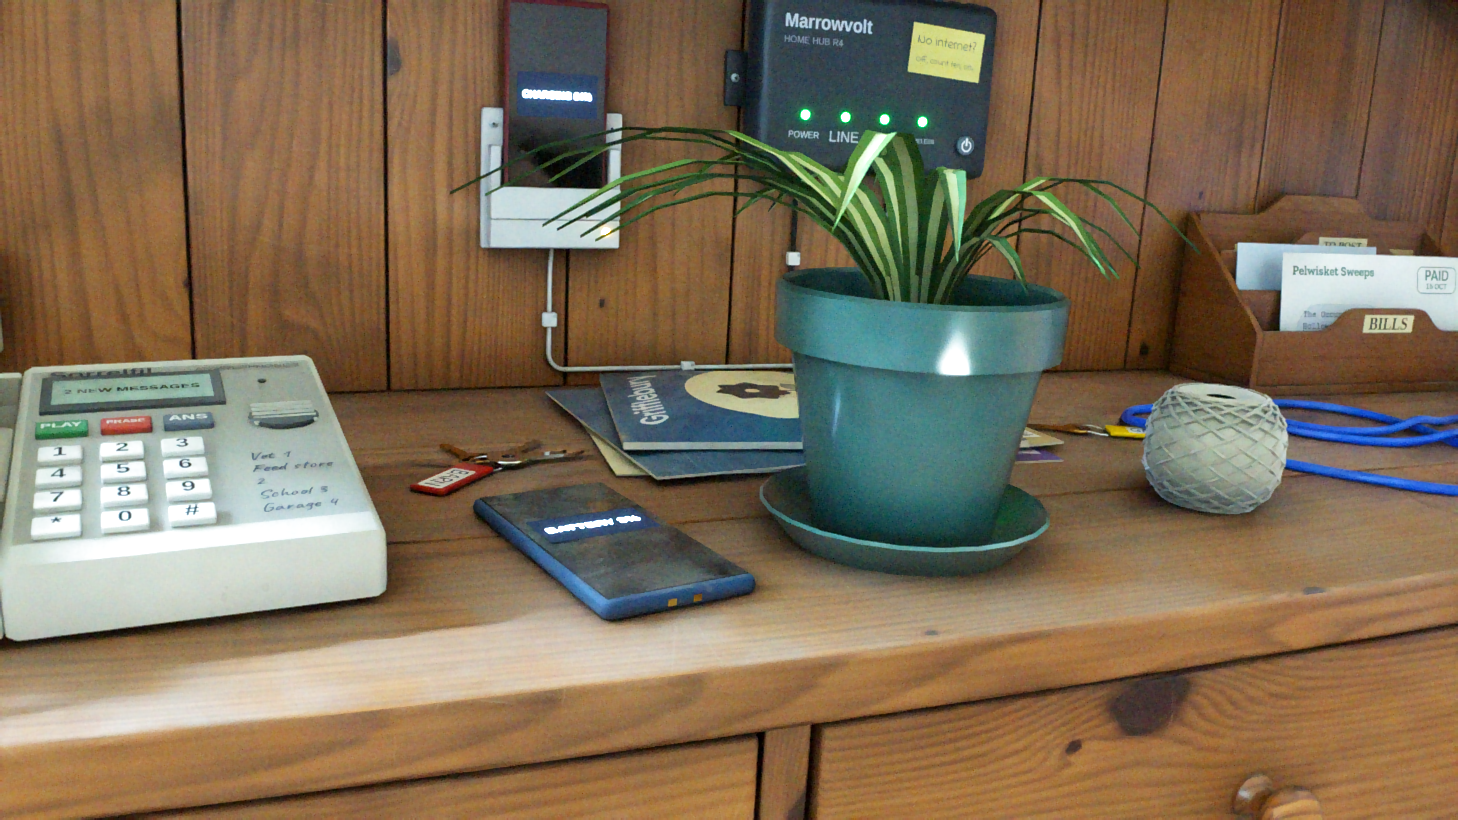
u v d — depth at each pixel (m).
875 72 0.861
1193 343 1.023
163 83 0.731
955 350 0.494
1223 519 0.633
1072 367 1.030
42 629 0.411
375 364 0.820
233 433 0.521
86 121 0.721
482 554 0.529
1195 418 0.630
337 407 0.777
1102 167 0.992
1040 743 0.527
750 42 0.845
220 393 0.553
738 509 0.610
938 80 0.880
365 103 0.777
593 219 0.827
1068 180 0.491
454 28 0.785
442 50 0.786
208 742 0.369
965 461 0.525
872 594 0.506
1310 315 0.995
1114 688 0.535
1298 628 0.532
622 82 0.834
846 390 0.522
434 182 0.805
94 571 0.415
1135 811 0.559
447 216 0.813
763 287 0.909
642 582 0.481
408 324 0.821
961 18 0.875
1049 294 0.564
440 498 0.603
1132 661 0.500
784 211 0.900
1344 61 1.059
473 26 0.789
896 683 0.458
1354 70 1.065
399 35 0.774
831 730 0.484
